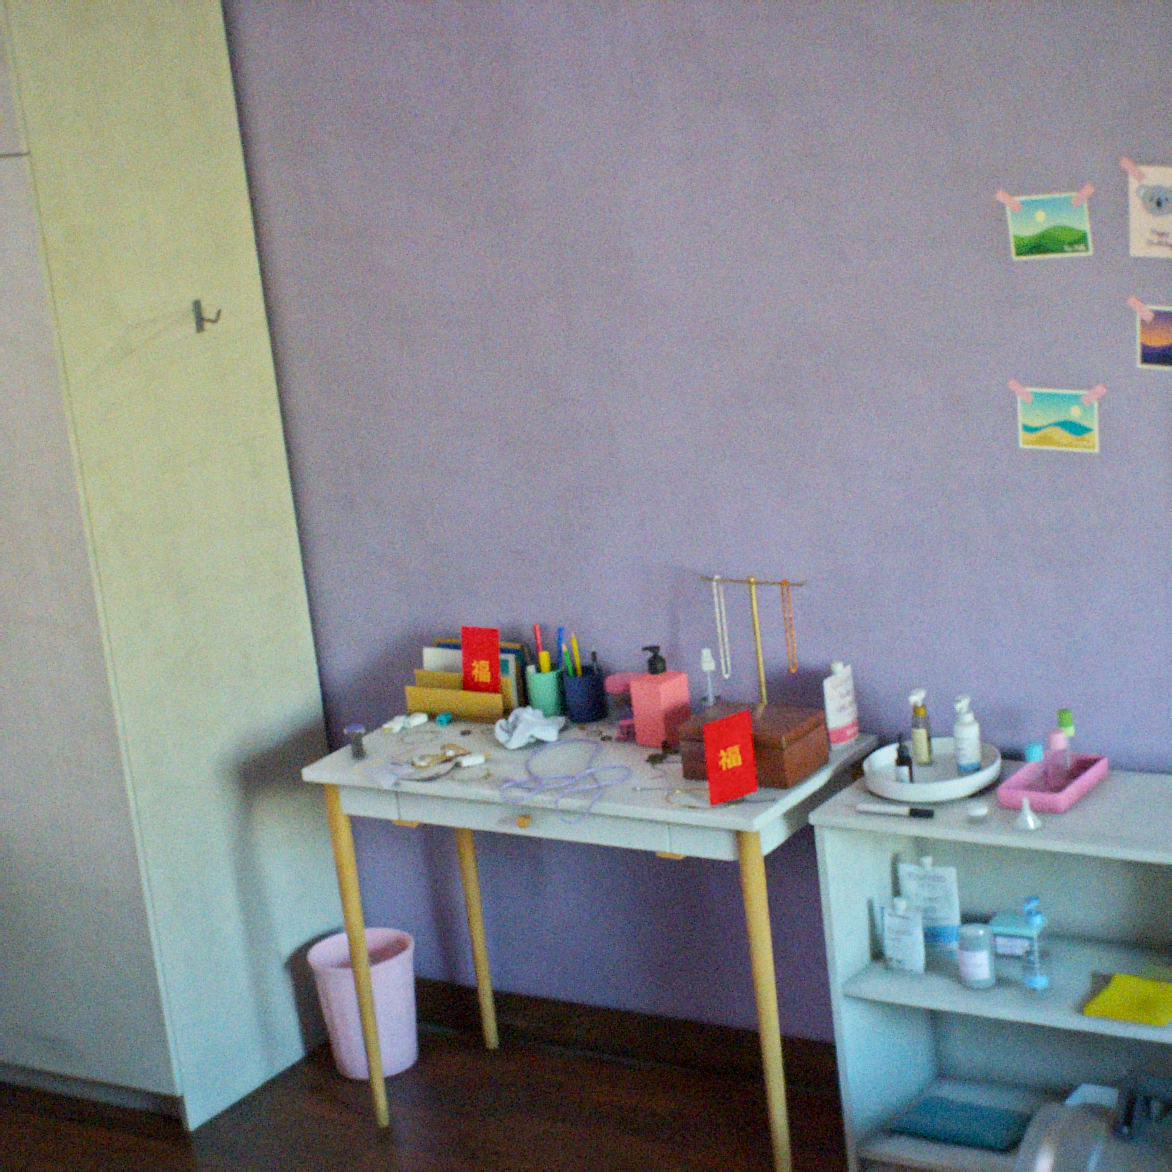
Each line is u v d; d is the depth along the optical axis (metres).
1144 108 4.805
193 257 5.746
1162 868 5.142
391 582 5.972
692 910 5.786
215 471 5.833
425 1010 6.240
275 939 6.065
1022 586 5.179
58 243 5.436
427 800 5.487
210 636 5.847
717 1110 5.692
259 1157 5.726
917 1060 5.456
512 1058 6.034
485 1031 6.085
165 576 5.728
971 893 5.374
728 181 5.273
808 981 5.680
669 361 5.451
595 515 5.644
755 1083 5.788
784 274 5.264
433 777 5.468
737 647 5.550
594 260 5.479
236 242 5.850
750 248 5.288
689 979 5.839
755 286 5.304
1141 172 4.838
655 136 5.330
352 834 6.228
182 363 5.736
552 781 5.369
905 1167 5.249
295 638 6.067
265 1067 6.059
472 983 6.161
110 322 5.562
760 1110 5.671
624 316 5.478
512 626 5.832
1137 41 4.779
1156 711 5.104
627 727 5.548
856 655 5.409
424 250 5.689
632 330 5.477
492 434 5.725
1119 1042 5.291
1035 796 4.985
